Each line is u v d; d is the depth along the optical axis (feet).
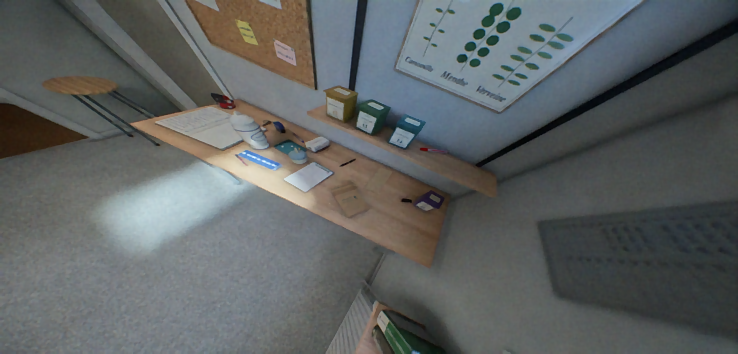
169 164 4.692
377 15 1.361
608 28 0.960
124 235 3.468
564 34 1.040
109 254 3.231
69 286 2.857
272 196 4.861
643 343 0.707
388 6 1.288
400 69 1.615
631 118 1.256
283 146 2.841
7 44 3.035
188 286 3.225
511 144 1.808
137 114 4.927
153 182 4.278
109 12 3.603
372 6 1.327
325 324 3.374
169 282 3.194
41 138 4.273
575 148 1.592
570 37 1.041
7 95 3.299
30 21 3.064
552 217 1.387
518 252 1.430
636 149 1.208
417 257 2.200
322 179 2.592
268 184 2.333
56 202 3.531
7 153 3.874
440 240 2.618
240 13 1.797
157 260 3.351
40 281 2.813
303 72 2.119
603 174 1.280
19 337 2.440
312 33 1.698
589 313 0.883
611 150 1.351
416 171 2.997
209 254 3.624
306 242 4.287
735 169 0.804
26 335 2.464
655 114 1.188
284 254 3.987
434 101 1.772
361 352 1.481
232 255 3.716
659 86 1.076
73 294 2.814
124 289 2.993
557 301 1.018
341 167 2.906
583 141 1.515
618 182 1.165
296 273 3.804
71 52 3.551
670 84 1.051
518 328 1.088
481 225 2.053
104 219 3.552
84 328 2.628
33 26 3.109
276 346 3.017
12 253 2.932
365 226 2.297
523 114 1.531
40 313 2.614
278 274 3.707
